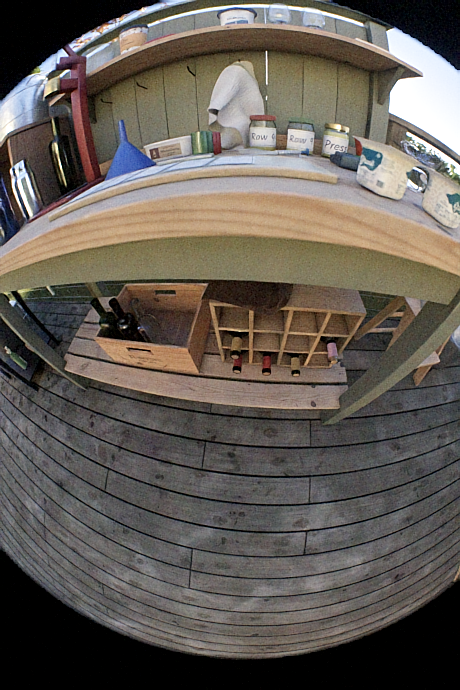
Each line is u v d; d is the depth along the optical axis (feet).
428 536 0.947
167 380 2.307
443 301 0.684
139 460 2.239
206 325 2.622
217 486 2.097
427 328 0.867
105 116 1.021
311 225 0.423
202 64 0.729
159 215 0.427
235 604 0.801
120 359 2.374
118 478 2.015
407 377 2.917
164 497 1.942
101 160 1.479
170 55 0.509
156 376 2.336
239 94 0.902
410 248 0.409
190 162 0.602
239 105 0.998
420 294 0.687
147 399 2.843
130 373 2.348
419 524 1.210
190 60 0.666
